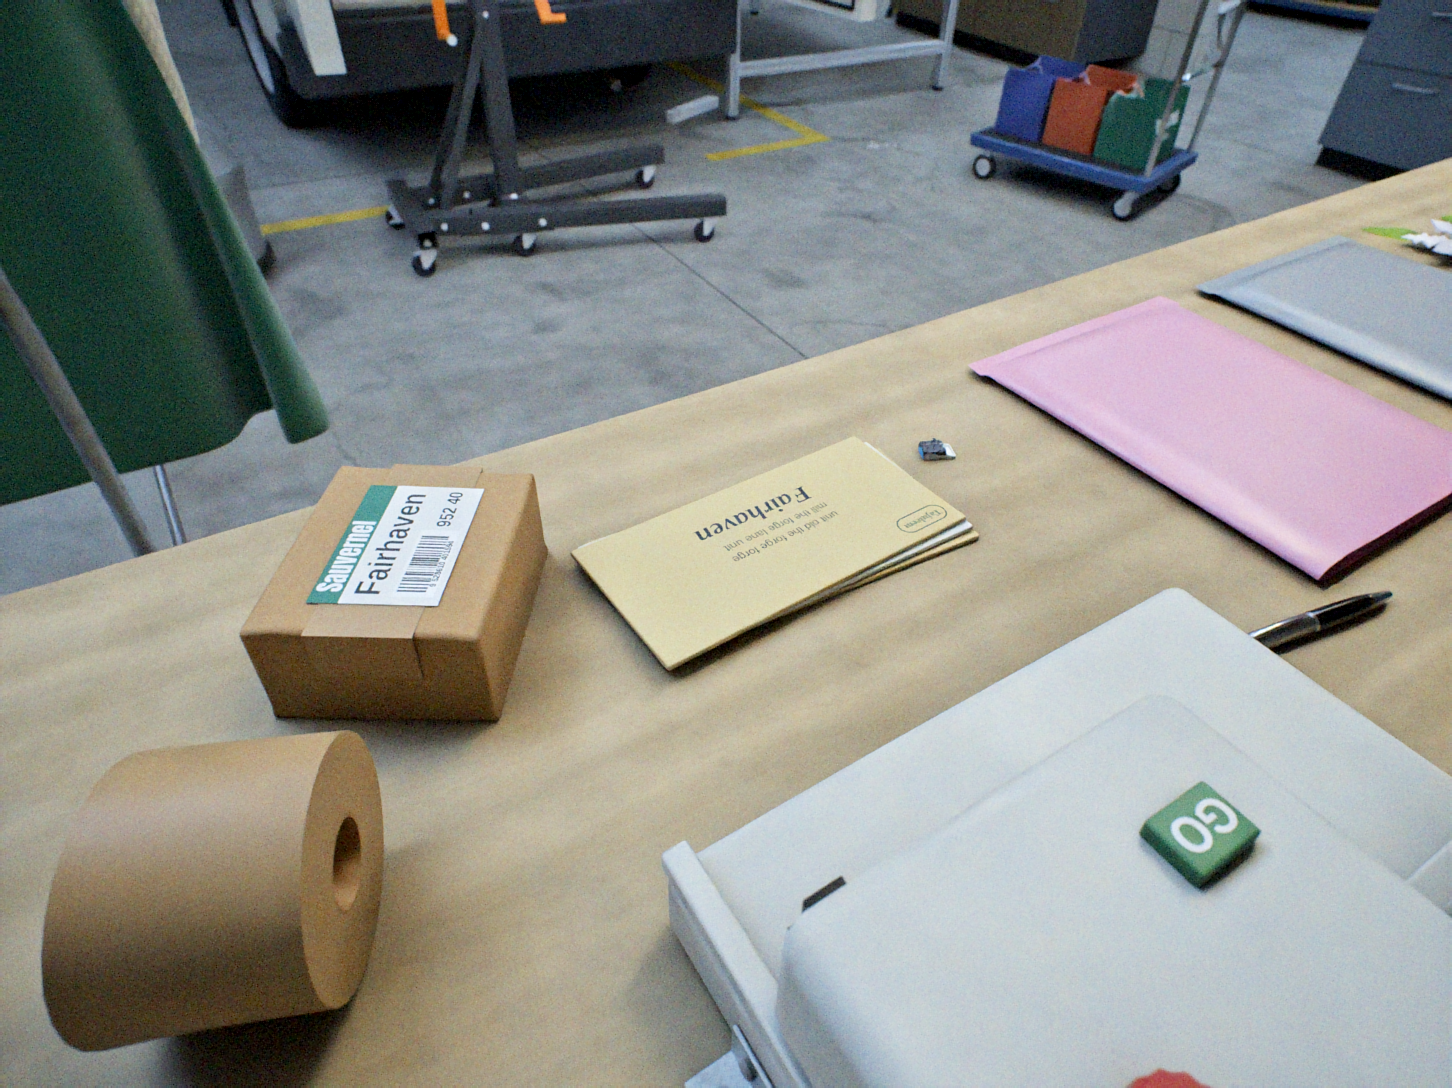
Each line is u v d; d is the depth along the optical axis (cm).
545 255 300.4
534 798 42.2
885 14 606.5
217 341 131.4
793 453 64.3
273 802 30.8
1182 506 61.4
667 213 302.9
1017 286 298.4
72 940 28.7
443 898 38.4
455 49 321.0
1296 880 28.1
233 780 31.4
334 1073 33.4
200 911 29.2
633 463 62.5
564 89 443.6
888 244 320.6
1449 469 63.3
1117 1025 24.6
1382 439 65.9
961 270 306.4
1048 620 52.5
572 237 312.5
